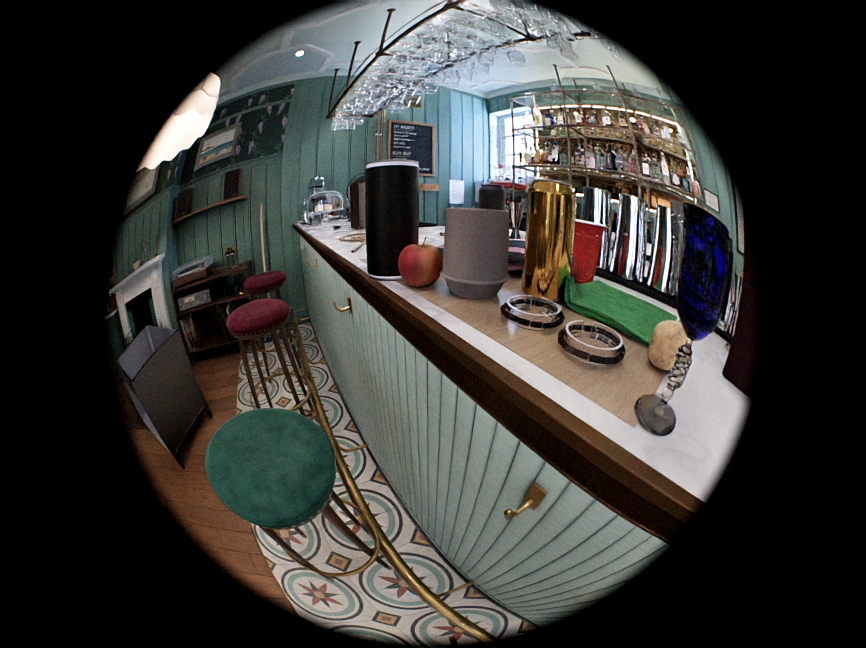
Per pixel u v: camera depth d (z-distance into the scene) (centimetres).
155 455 58.8
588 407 15.9
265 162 188.7
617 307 31.2
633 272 43.6
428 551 77.1
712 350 19.6
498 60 159.4
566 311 31.4
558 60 120.1
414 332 30.8
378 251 40.1
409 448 64.7
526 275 34.1
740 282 15.7
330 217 202.5
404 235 39.6
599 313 27.9
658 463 9.5
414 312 30.5
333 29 72.1
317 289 157.9
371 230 39.4
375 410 87.1
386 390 70.1
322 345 197.5
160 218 111.1
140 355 88.6
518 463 28.9
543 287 32.5
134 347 79.3
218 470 31.7
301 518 31.9
